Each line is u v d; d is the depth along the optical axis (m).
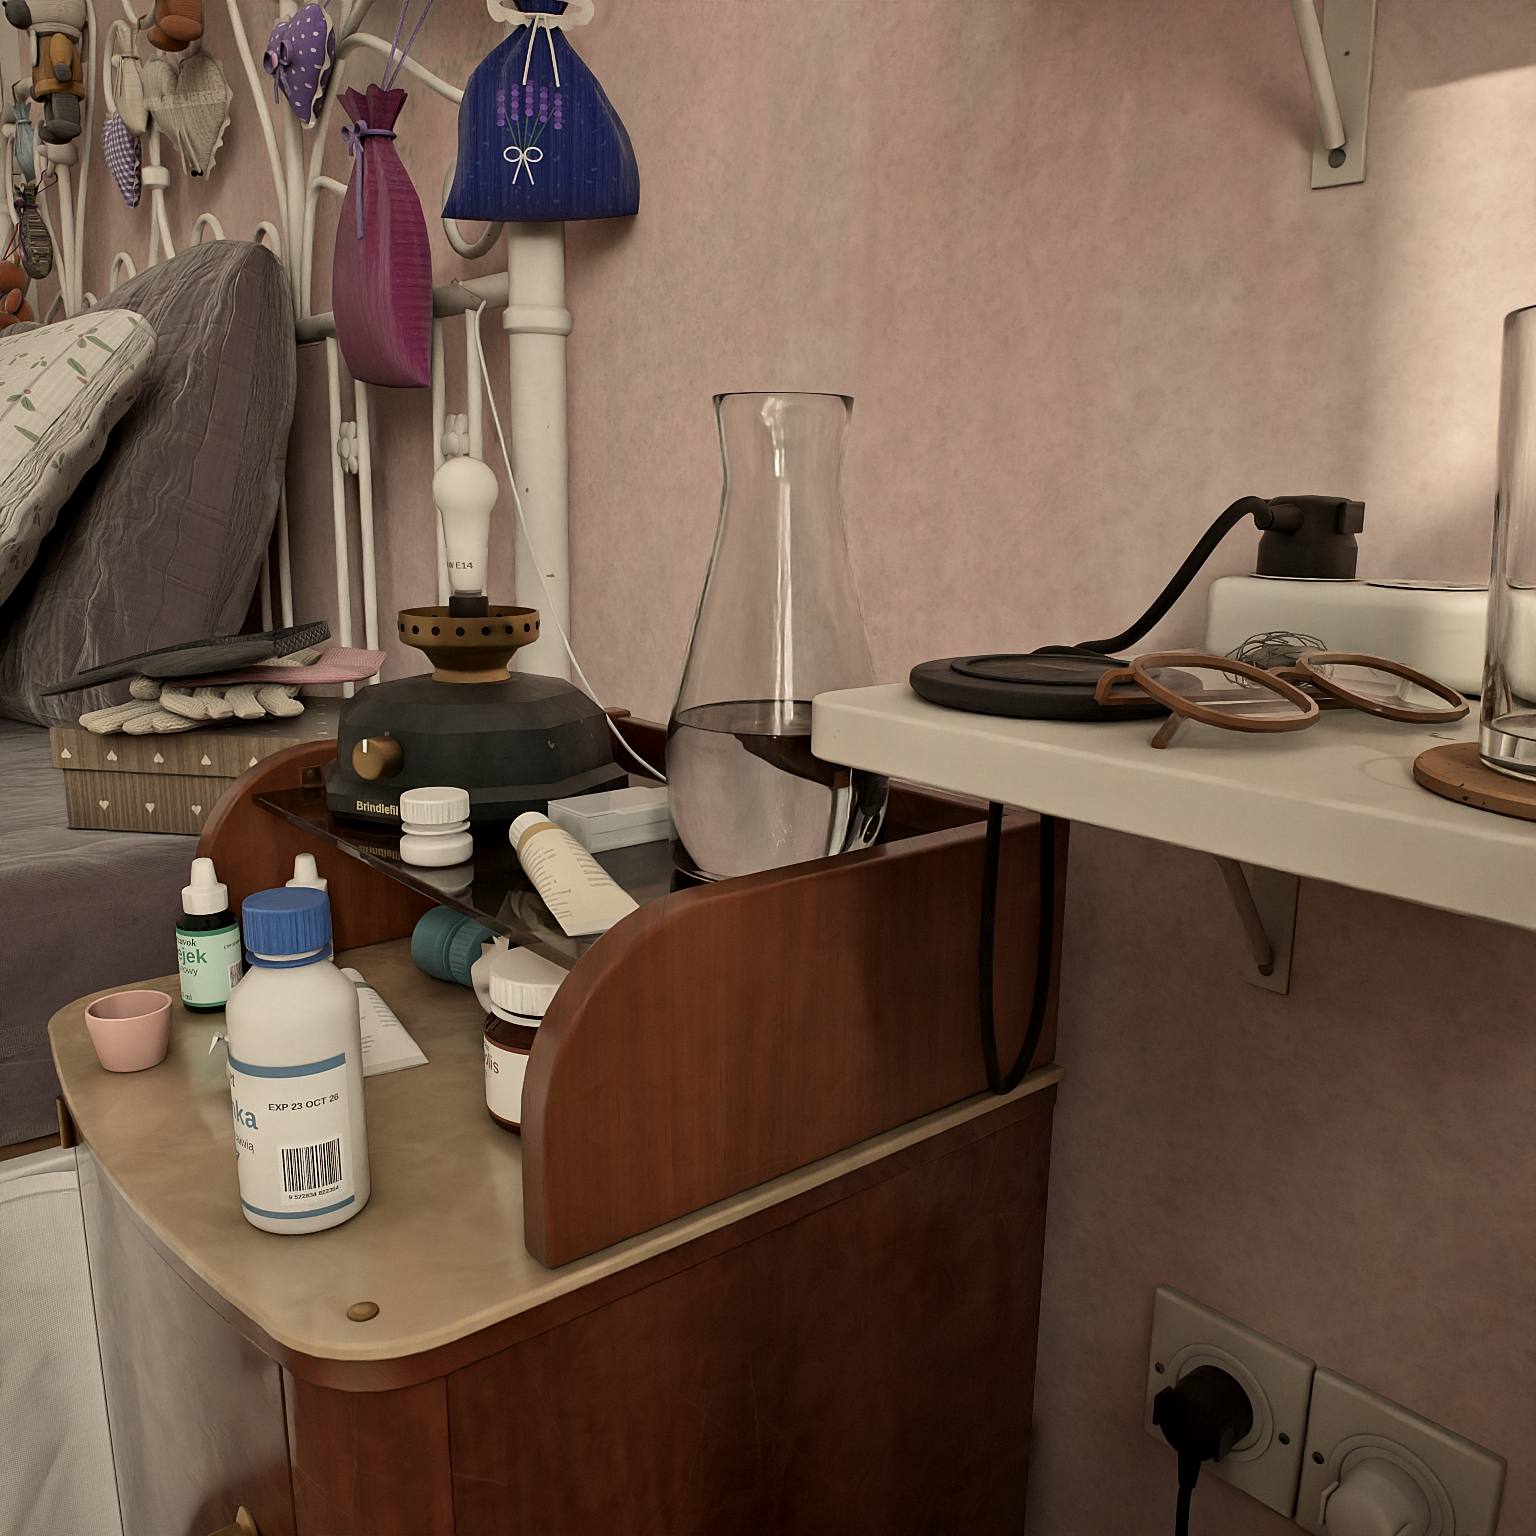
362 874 0.804
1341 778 0.328
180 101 1.349
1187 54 0.572
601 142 0.833
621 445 0.931
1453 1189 0.545
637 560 0.933
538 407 0.899
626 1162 0.494
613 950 0.481
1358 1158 0.576
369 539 1.152
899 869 0.564
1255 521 0.494
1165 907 0.637
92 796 0.895
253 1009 0.483
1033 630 0.677
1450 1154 0.545
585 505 0.975
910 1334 0.624
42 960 0.795
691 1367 0.534
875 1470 0.625
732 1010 0.516
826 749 0.435
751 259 0.804
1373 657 0.431
